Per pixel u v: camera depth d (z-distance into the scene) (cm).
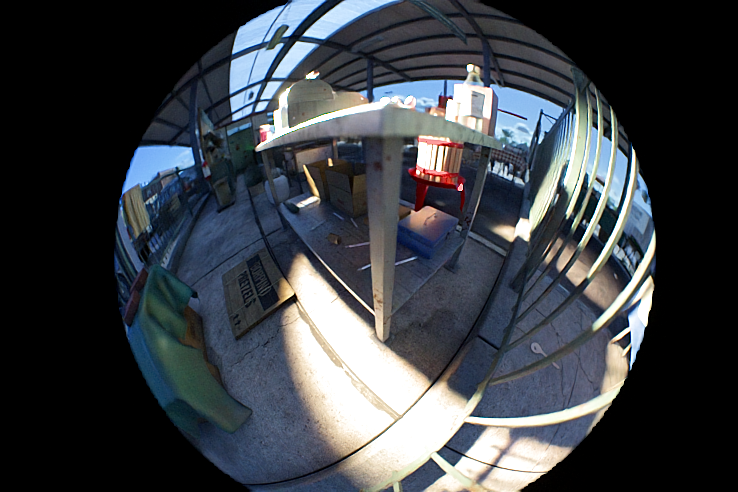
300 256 109.0
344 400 48.3
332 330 72.0
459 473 6.9
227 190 186.1
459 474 6.6
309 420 39.2
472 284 92.4
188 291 43.4
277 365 55.2
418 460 17.3
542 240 51.8
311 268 101.0
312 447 29.2
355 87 774.6
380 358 63.1
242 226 144.2
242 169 615.7
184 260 100.2
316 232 87.7
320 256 73.6
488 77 220.7
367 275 65.9
